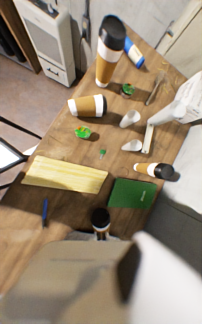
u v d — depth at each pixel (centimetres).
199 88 26.7
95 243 11.6
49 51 69.8
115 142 26.7
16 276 21.0
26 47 73.6
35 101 95.0
